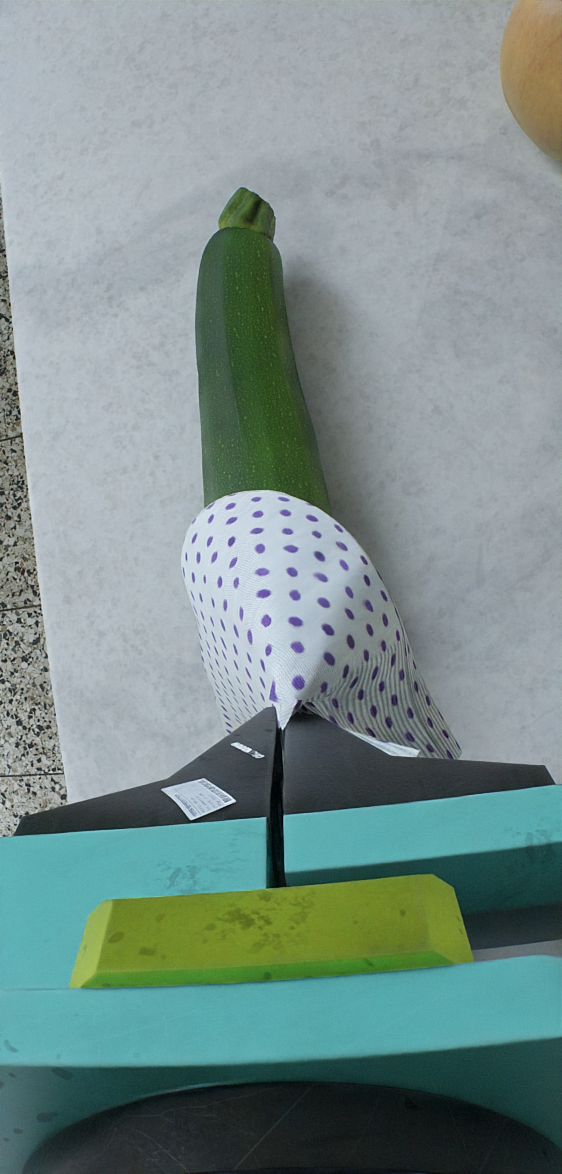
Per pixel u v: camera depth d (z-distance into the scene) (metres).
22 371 0.319
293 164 0.280
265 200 0.285
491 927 0.083
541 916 0.082
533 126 0.232
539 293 0.267
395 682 0.185
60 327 0.312
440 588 0.293
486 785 0.095
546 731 0.290
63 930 0.081
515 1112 0.053
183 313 0.300
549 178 0.258
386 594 0.185
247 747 0.128
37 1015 0.058
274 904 0.063
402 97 0.266
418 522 0.291
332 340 0.288
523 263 0.266
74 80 0.294
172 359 0.304
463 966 0.056
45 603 0.332
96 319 0.308
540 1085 0.051
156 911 0.065
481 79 0.258
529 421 0.275
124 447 0.314
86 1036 0.056
